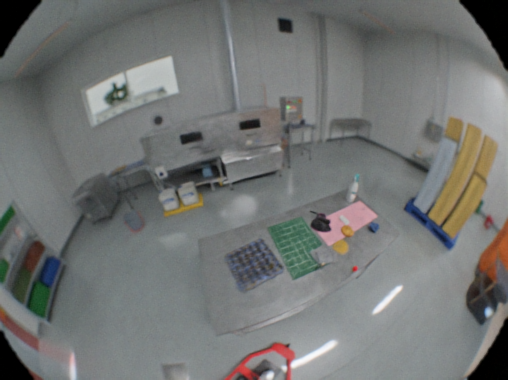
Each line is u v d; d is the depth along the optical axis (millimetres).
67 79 1433
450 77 1133
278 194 2841
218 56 2652
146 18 1555
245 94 3363
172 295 1493
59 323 718
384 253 1560
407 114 2984
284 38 2716
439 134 2123
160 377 711
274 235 1092
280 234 1093
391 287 1190
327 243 971
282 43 2791
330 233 1033
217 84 3032
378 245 868
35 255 924
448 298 691
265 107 2868
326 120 4351
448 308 599
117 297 1378
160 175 2553
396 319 889
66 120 1930
